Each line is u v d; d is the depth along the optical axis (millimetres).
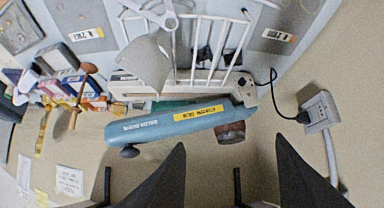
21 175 338
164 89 340
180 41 281
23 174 347
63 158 468
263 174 505
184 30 254
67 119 560
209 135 603
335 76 202
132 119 291
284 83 405
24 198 280
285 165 59
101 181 461
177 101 422
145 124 284
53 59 248
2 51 126
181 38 273
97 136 547
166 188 67
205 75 352
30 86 232
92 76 359
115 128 273
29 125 492
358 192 104
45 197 344
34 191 333
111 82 321
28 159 399
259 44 283
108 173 466
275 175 423
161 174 67
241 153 575
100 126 570
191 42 285
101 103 522
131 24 226
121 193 453
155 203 56
